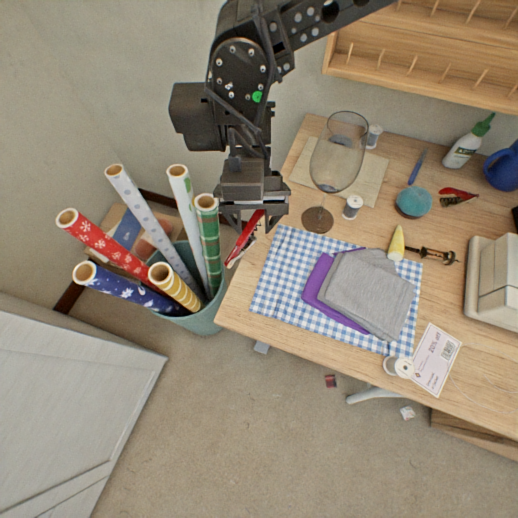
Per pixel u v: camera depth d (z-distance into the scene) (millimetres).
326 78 643
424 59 458
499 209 582
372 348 467
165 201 1466
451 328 482
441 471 1010
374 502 976
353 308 466
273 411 1097
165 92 847
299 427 1073
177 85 319
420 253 526
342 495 985
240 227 405
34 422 560
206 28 641
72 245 1186
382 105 651
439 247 547
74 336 578
